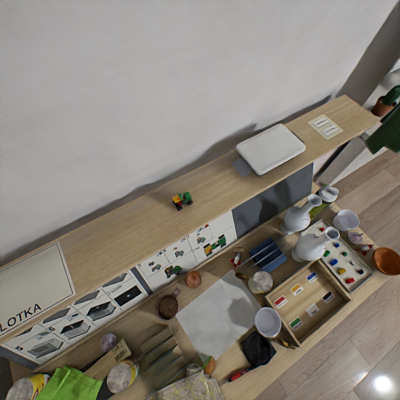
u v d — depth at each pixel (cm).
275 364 79.7
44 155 40.1
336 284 89.0
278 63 55.2
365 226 185.3
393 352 144.3
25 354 72.3
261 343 81.1
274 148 62.6
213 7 36.4
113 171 52.8
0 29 25.4
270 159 60.7
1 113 31.6
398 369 140.1
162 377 75.0
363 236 103.0
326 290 91.2
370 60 80.8
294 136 64.8
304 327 84.8
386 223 186.9
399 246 177.8
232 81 51.4
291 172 65.5
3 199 42.5
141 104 43.0
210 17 37.3
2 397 77.7
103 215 57.9
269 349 79.8
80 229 56.0
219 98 53.4
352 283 92.9
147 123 47.3
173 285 91.5
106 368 75.5
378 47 76.7
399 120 81.4
